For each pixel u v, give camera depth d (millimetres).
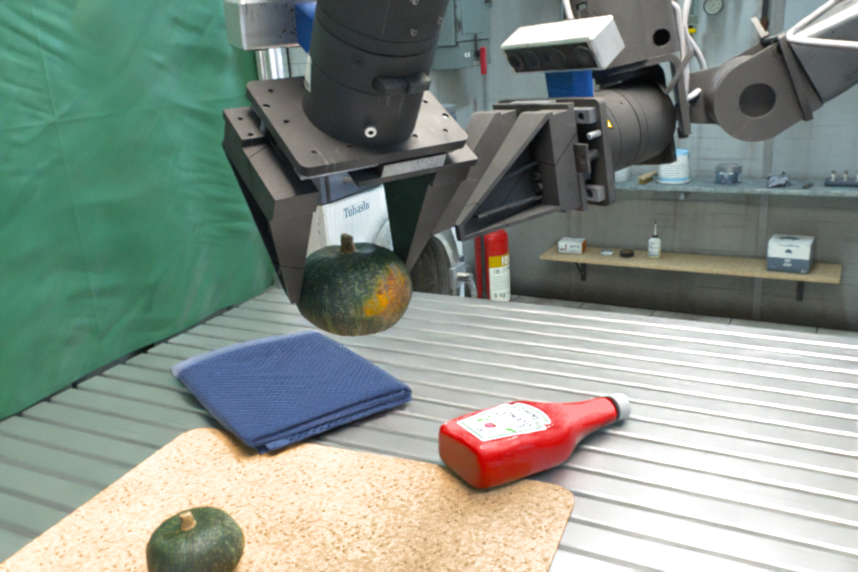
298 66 5228
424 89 384
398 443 810
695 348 994
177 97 1134
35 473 802
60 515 726
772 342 998
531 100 556
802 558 607
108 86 1027
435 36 376
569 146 515
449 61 3136
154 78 1088
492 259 3406
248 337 1129
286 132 396
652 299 3585
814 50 532
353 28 358
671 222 3439
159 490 750
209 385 917
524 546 635
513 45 559
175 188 1139
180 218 1153
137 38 1056
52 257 974
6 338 921
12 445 863
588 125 520
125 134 1054
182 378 958
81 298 1021
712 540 633
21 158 924
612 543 636
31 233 942
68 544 679
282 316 1205
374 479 743
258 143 417
